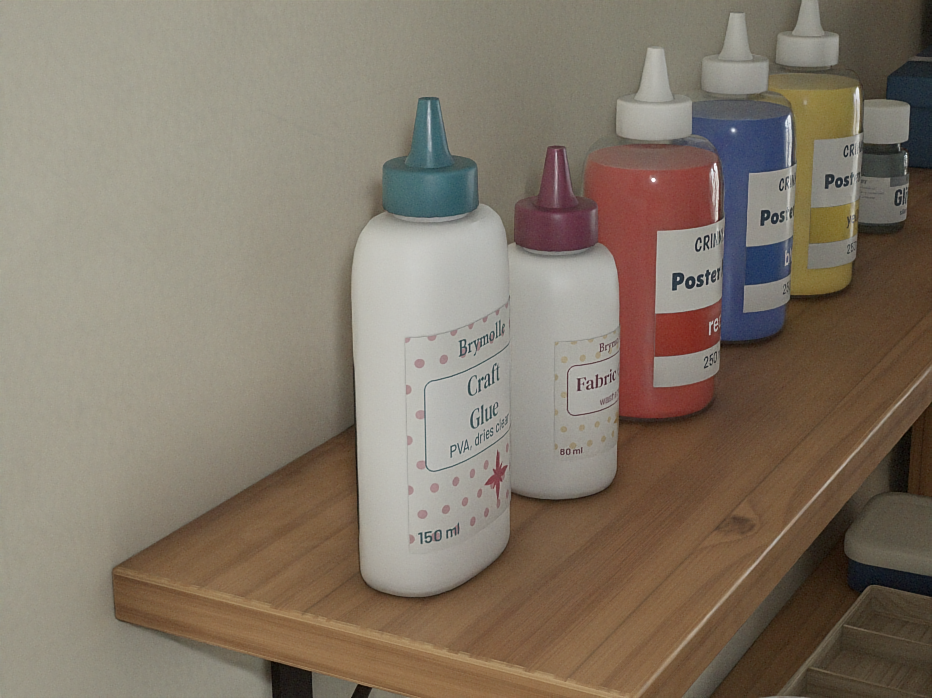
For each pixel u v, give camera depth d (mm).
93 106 547
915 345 802
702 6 992
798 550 627
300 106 648
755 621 1250
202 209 604
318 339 681
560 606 554
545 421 622
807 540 636
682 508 627
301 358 673
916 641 1204
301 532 611
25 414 539
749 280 791
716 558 587
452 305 534
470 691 526
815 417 714
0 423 530
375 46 688
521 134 813
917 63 1192
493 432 566
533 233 612
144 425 592
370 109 692
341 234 686
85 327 558
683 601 556
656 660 520
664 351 695
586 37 861
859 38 1275
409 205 535
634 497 637
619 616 547
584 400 621
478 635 536
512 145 806
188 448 616
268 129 632
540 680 513
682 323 693
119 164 561
